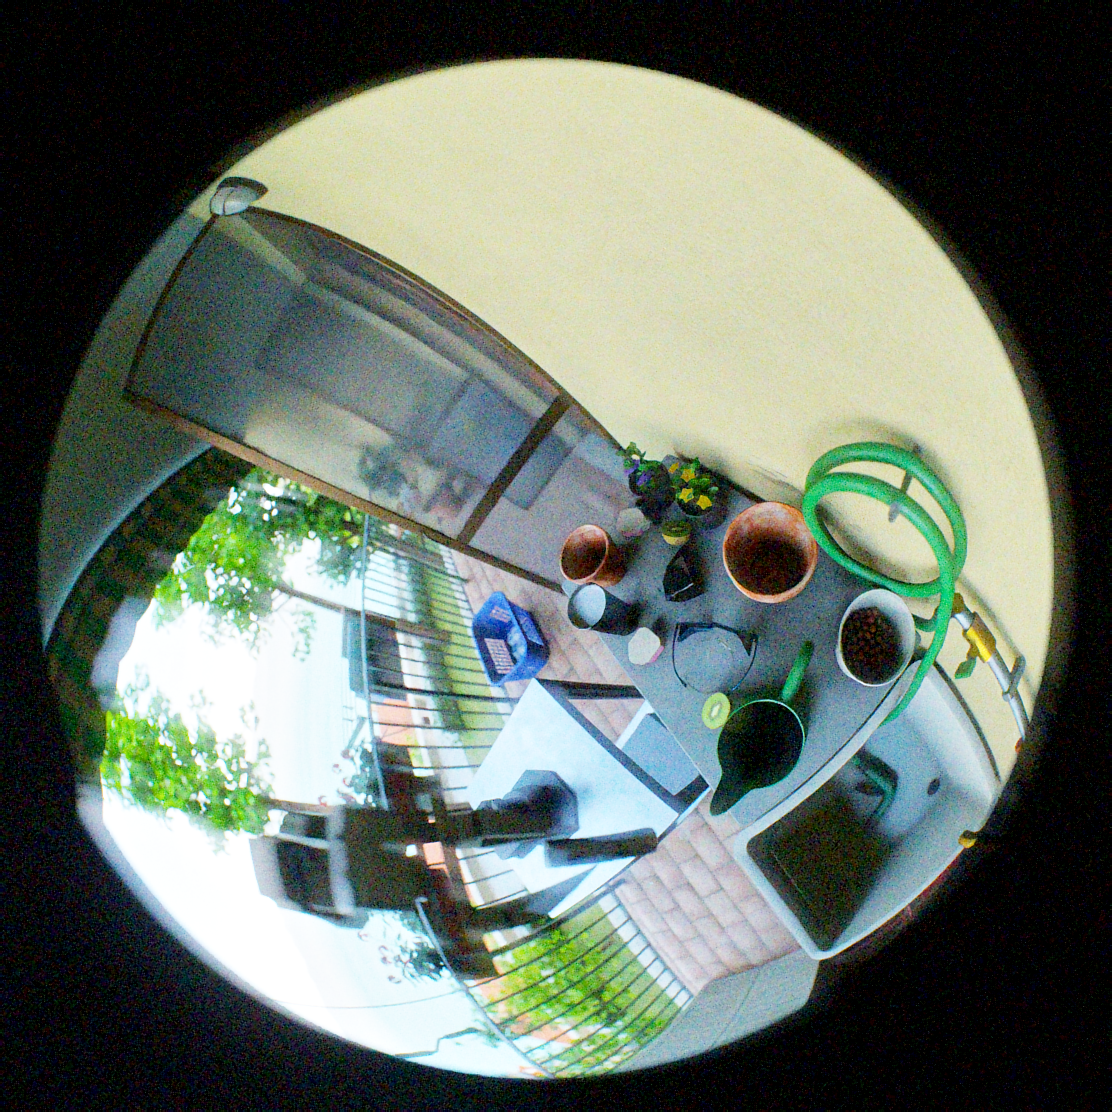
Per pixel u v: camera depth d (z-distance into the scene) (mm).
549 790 608
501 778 726
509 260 299
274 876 68
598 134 51
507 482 957
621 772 527
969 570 92
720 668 464
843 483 165
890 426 126
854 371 123
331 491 722
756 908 549
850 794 344
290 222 212
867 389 124
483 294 465
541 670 1930
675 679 514
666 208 108
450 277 440
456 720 11988
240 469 1700
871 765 327
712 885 761
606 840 164
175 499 962
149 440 566
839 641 269
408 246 342
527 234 222
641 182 91
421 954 414
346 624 1877
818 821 370
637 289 238
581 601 566
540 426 890
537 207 166
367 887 53
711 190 69
